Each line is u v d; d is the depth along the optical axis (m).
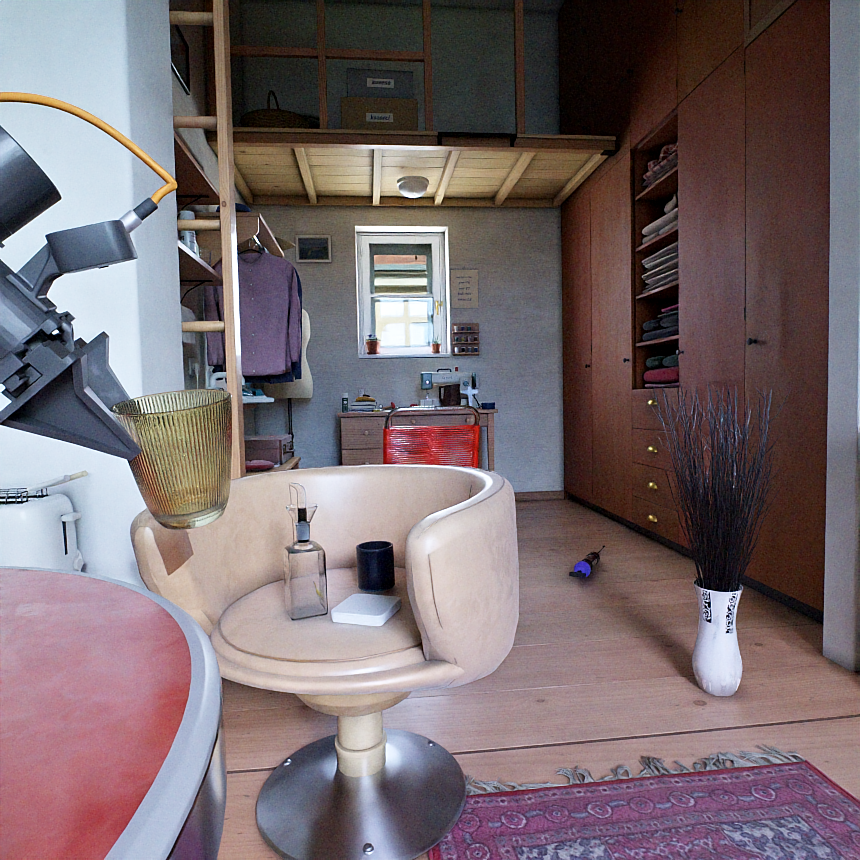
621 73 3.309
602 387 3.728
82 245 0.363
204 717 0.286
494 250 4.389
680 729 1.402
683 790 1.176
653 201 3.246
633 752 1.317
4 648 0.367
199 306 2.933
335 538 1.406
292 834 1.055
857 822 1.069
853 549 1.645
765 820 1.084
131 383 1.228
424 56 3.245
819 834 1.044
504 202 4.337
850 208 1.620
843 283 1.654
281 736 1.414
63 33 1.177
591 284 3.858
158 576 0.985
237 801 1.184
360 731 1.150
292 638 0.981
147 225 1.294
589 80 3.778
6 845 0.201
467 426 2.434
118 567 1.245
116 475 1.235
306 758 1.250
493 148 3.320
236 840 1.077
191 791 0.236
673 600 2.277
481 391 4.437
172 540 0.999
